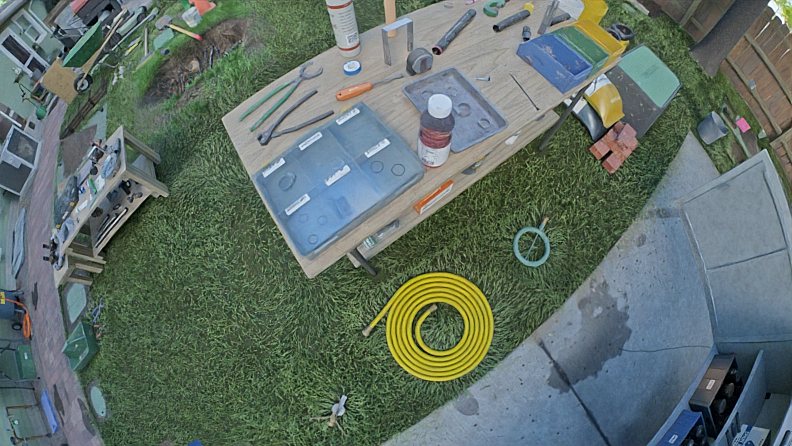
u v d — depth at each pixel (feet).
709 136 4.383
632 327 3.816
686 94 5.124
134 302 4.538
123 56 7.506
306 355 4.142
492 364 3.884
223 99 5.590
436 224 4.553
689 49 5.794
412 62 2.259
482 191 4.532
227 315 4.374
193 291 4.522
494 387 3.828
